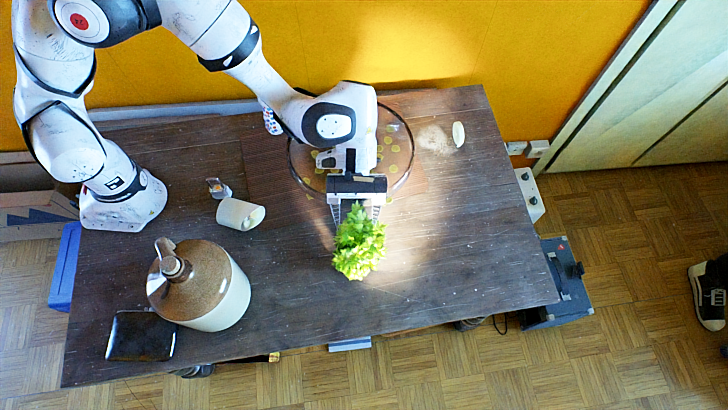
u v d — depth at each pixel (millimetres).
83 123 790
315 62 1232
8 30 1036
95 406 1579
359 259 840
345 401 1603
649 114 1605
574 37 1234
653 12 1151
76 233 1495
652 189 2024
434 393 1621
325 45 1176
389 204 1126
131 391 1604
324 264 1051
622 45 1273
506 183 1160
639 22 1194
